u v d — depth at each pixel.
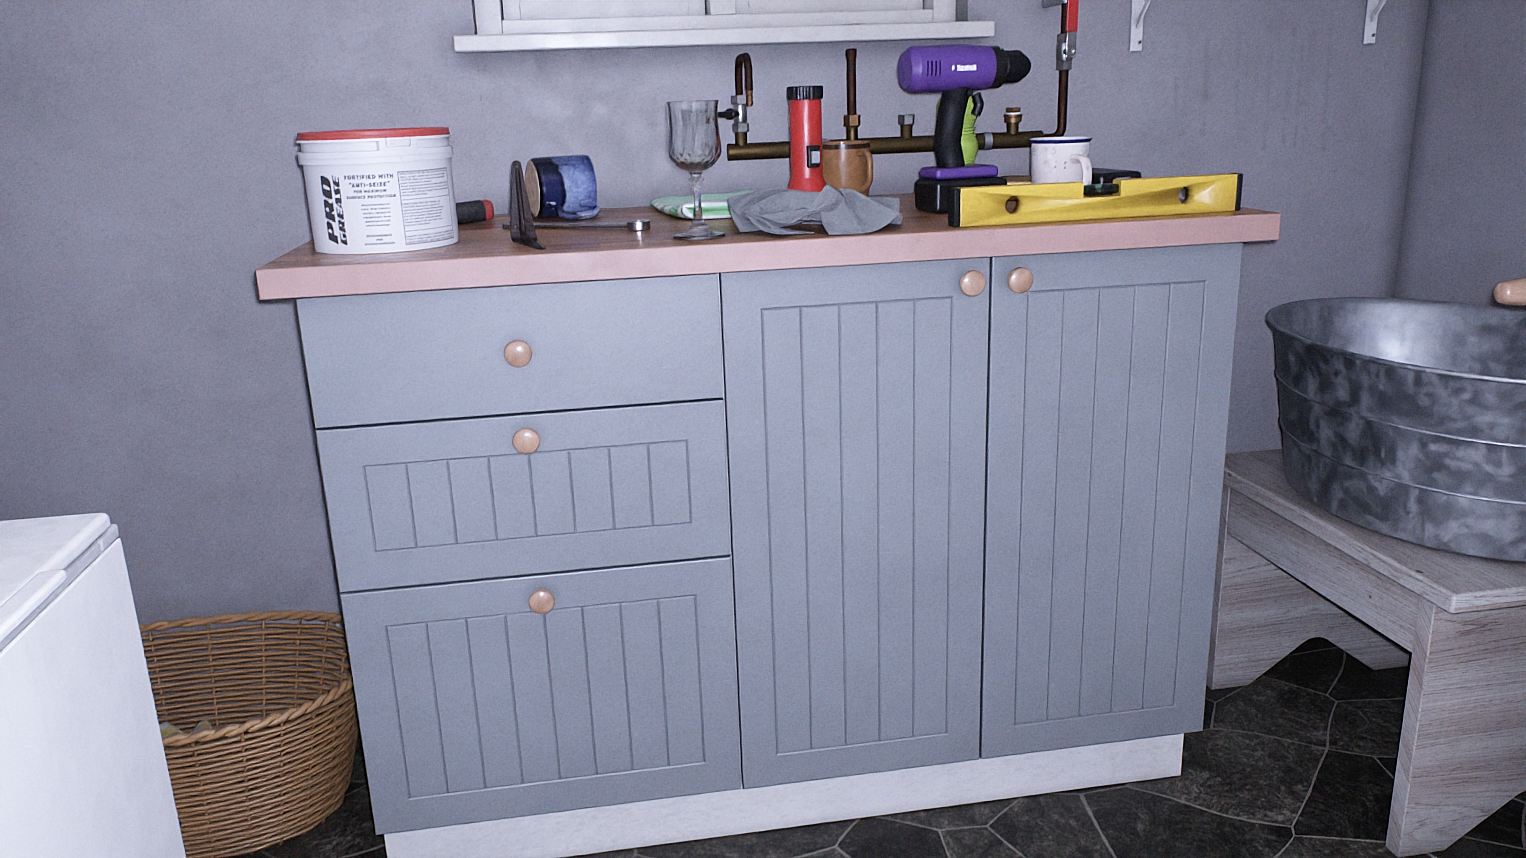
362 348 1.356
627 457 1.447
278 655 1.993
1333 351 1.595
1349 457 1.631
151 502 1.887
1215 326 1.532
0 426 1.816
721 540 1.498
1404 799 1.565
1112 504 1.580
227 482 1.898
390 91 1.777
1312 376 1.671
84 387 1.821
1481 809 1.587
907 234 1.398
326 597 1.979
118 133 1.730
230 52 1.725
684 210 1.623
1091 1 1.918
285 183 1.788
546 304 1.378
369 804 1.795
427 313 1.358
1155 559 1.615
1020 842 1.648
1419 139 2.064
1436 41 2.006
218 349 1.839
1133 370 1.530
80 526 0.923
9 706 0.782
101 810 0.908
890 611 1.568
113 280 1.785
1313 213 2.089
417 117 1.794
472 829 1.612
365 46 1.754
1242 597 1.999
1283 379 1.779
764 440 1.471
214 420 1.868
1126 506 1.584
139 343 1.816
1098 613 1.623
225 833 1.640
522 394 1.403
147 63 1.711
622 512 1.465
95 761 0.904
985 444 1.524
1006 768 1.733
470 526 1.437
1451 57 1.975
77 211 1.750
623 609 1.502
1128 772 1.772
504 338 1.381
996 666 1.619
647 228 1.533
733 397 1.448
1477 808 1.586
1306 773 1.787
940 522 1.544
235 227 1.793
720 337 1.425
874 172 1.936
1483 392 1.441
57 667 0.854
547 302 1.378
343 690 1.663
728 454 1.470
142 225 1.770
